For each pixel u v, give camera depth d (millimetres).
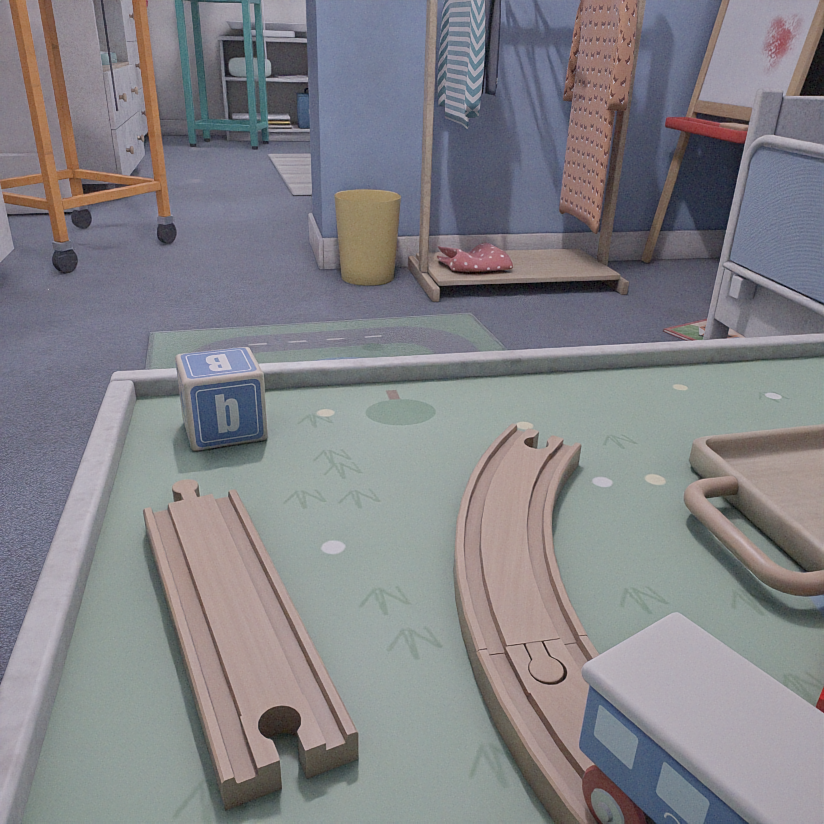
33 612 260
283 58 5067
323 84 2087
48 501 1136
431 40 1891
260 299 2029
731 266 1469
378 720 238
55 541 296
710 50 2218
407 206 2288
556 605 276
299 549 316
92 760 222
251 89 4467
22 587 961
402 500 352
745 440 387
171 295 2036
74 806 209
